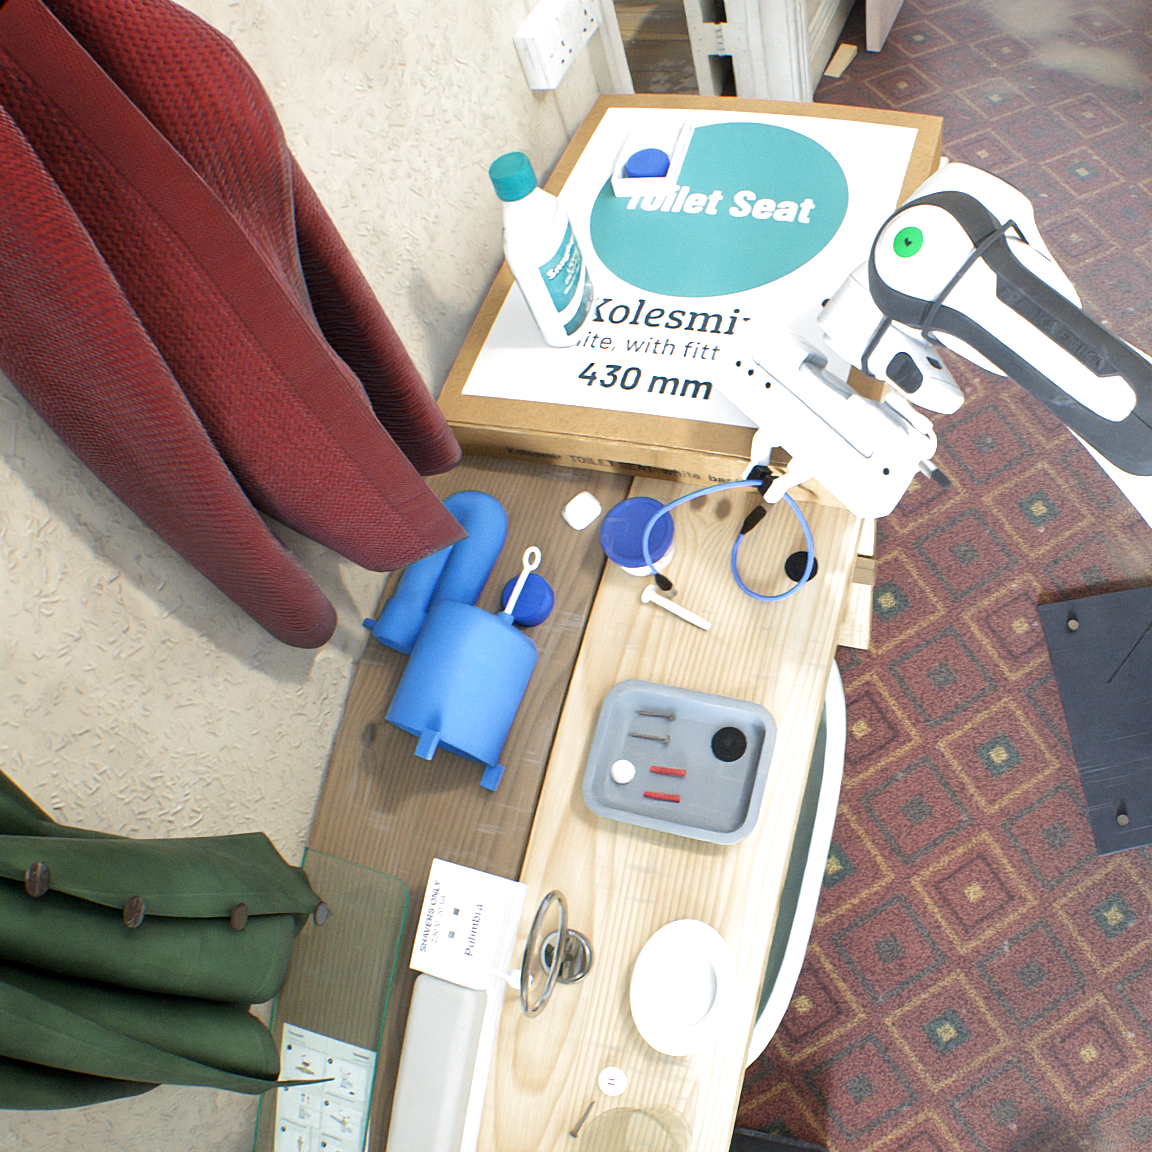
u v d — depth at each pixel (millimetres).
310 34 547
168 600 599
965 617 1722
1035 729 1664
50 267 299
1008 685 1686
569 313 831
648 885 803
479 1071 734
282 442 538
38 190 265
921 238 572
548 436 849
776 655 862
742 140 959
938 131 964
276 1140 720
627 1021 769
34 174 259
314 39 555
